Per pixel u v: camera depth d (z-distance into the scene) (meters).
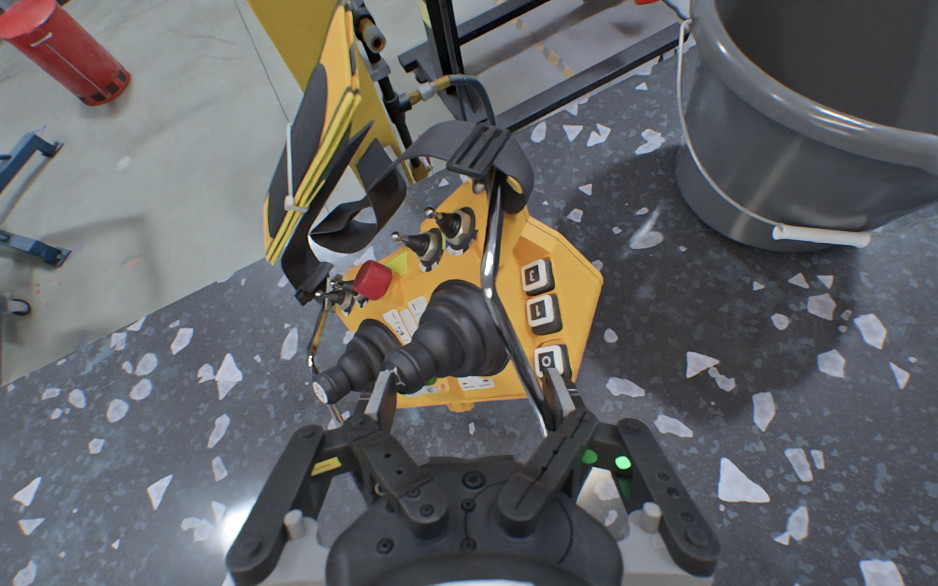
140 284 1.665
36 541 0.501
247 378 0.541
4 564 0.496
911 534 0.373
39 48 1.900
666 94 0.614
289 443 0.147
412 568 0.079
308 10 0.493
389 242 0.590
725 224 0.472
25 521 0.513
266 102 1.983
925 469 0.390
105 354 0.593
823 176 0.335
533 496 0.114
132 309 1.622
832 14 0.457
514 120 1.491
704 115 0.401
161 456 0.518
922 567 0.364
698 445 0.428
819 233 0.398
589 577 0.100
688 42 1.702
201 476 0.500
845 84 0.498
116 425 0.545
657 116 0.601
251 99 2.010
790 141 0.326
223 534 0.469
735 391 0.443
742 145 0.369
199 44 2.267
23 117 2.263
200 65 2.188
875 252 0.476
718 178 0.427
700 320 0.478
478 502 0.122
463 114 1.323
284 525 0.116
